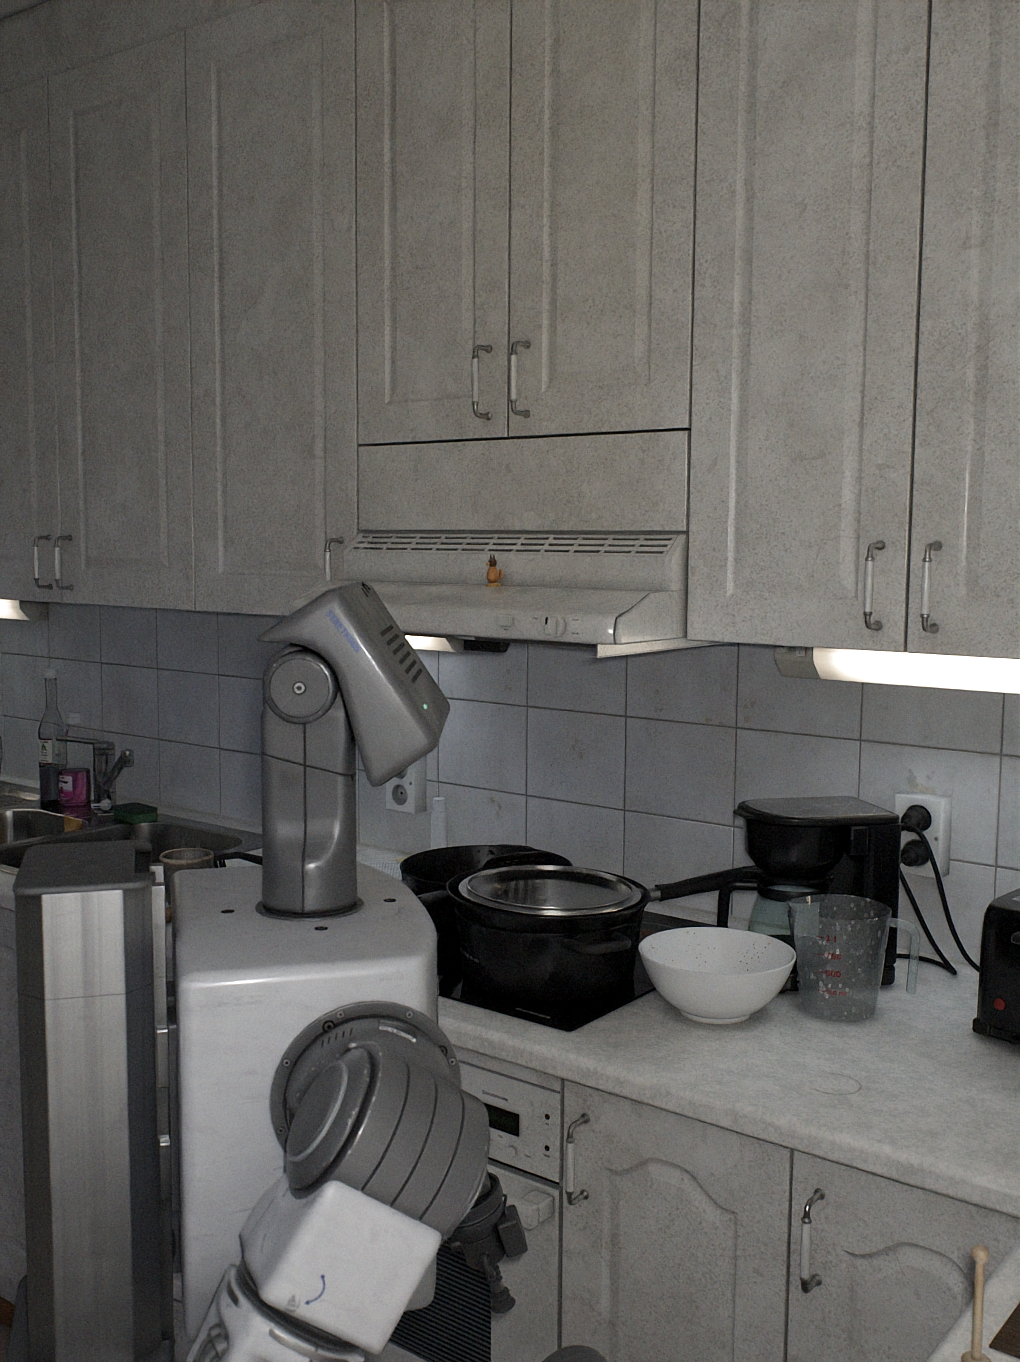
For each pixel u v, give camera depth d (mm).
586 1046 1595
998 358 1498
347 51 2051
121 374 2447
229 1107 862
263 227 2192
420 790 2502
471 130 1924
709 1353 1515
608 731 2255
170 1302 977
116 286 2436
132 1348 942
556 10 1818
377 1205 758
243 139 2204
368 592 1022
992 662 1781
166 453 2394
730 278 1690
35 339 2600
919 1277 1354
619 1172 1576
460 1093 816
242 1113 865
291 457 2195
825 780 2022
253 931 943
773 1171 1446
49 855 980
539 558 1863
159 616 2958
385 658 901
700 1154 1501
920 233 1543
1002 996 1599
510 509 1930
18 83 2588
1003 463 1503
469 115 1923
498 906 1736
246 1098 864
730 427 1706
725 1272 1497
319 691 951
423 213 1985
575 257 1828
